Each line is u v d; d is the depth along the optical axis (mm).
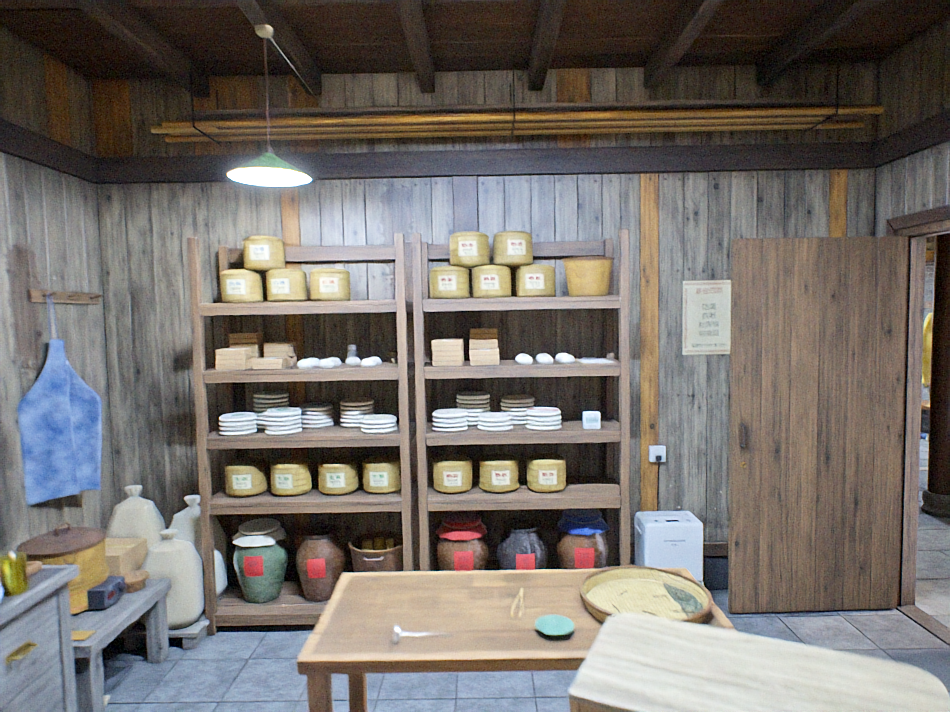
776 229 3485
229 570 3637
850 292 3214
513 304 3079
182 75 3141
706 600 1843
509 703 2594
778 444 3257
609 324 3447
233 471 3231
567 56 3275
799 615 3298
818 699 1055
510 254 3172
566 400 3557
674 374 3543
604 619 1764
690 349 3531
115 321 3541
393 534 3499
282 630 3241
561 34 3018
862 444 3270
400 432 3120
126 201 3495
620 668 1159
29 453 2922
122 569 3050
